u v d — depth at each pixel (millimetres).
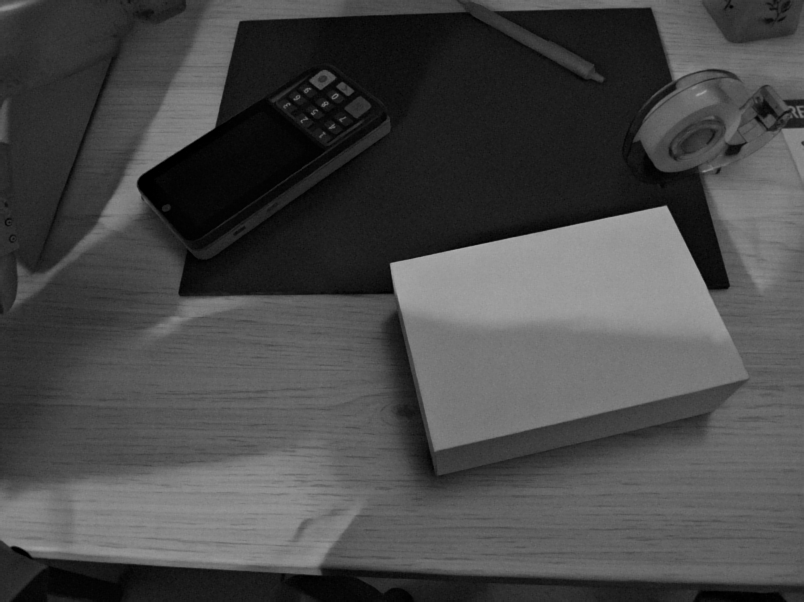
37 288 406
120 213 433
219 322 387
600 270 329
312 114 437
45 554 334
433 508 326
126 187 444
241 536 324
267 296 394
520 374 306
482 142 442
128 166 454
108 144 466
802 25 493
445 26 505
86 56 248
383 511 327
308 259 401
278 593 522
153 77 500
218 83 492
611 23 497
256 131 428
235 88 482
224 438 350
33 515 334
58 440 354
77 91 449
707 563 306
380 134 441
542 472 332
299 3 536
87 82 463
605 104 454
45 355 381
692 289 322
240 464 343
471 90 467
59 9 231
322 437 348
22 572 144
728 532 313
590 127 444
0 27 218
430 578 327
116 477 342
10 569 144
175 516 331
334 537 322
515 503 325
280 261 401
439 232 406
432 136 447
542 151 435
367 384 362
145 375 372
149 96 489
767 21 472
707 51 483
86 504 336
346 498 331
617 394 299
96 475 343
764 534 311
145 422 357
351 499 331
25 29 223
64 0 232
